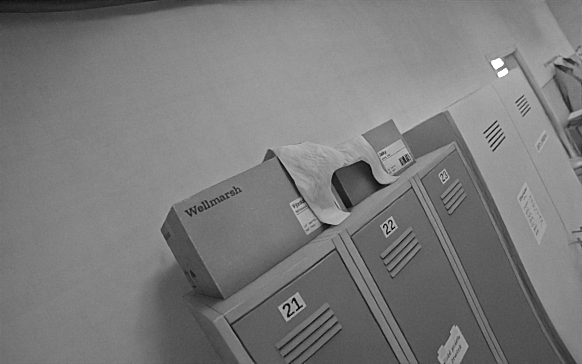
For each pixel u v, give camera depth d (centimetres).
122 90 91.8
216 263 52.7
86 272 73.6
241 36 120.6
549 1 465.0
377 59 159.6
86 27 91.1
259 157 108.6
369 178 81.1
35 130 76.4
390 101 153.3
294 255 58.1
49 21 86.0
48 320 66.4
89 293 72.4
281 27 132.8
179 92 101.1
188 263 63.7
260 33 125.9
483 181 86.5
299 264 50.6
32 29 83.1
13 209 69.3
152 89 96.8
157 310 79.5
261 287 47.0
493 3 316.4
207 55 110.5
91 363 67.9
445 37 214.7
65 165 78.1
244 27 122.8
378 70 156.7
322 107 129.4
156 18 104.6
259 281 52.0
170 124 96.6
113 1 91.1
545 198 108.0
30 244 69.0
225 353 53.8
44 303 67.0
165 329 78.9
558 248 101.9
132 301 77.1
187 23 110.3
